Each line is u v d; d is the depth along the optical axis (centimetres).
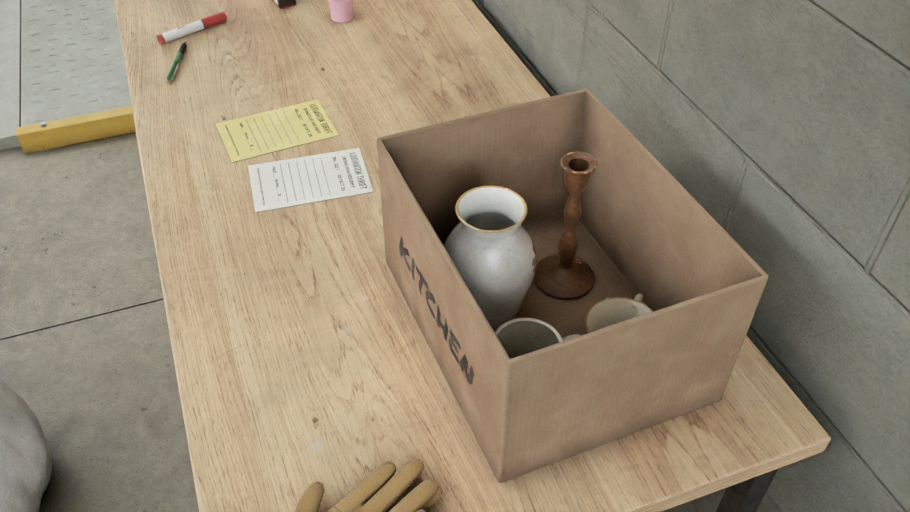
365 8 159.5
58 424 190.4
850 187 82.2
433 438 89.6
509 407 76.5
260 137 129.0
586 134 105.8
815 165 86.2
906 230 76.8
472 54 147.3
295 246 111.4
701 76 101.4
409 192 88.4
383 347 98.8
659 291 99.1
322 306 103.5
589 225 112.1
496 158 104.4
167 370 201.7
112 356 204.8
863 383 87.5
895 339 81.5
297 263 109.0
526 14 146.4
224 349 98.5
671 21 104.5
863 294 84.2
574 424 83.5
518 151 105.1
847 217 83.7
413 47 149.0
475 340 79.1
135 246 233.3
